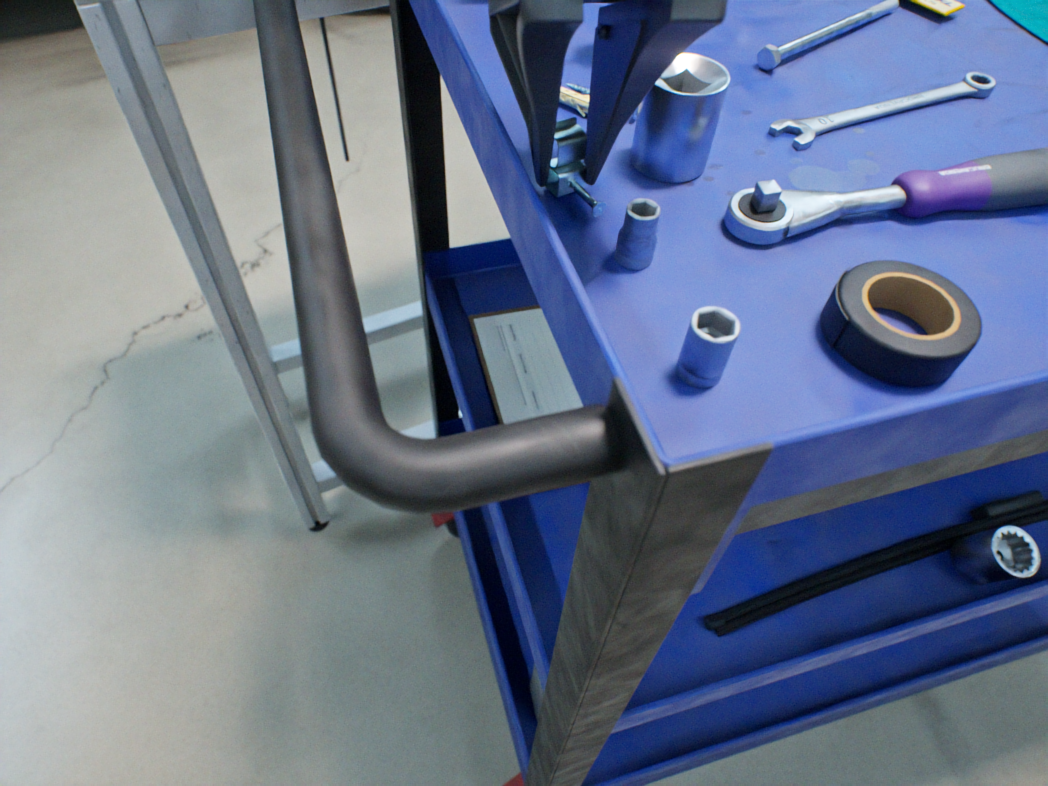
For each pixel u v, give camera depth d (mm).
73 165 1756
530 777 720
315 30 2224
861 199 341
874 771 976
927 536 608
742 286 319
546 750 562
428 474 223
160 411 1307
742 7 493
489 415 688
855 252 336
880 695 816
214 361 1385
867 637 526
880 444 242
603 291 314
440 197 725
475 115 359
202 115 1911
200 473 1229
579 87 411
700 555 268
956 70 448
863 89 429
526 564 594
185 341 1414
